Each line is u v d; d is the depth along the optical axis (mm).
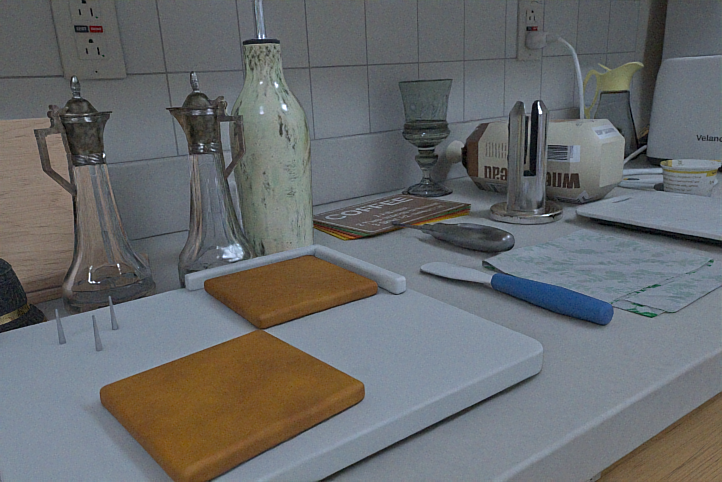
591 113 1289
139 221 774
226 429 286
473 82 1092
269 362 350
